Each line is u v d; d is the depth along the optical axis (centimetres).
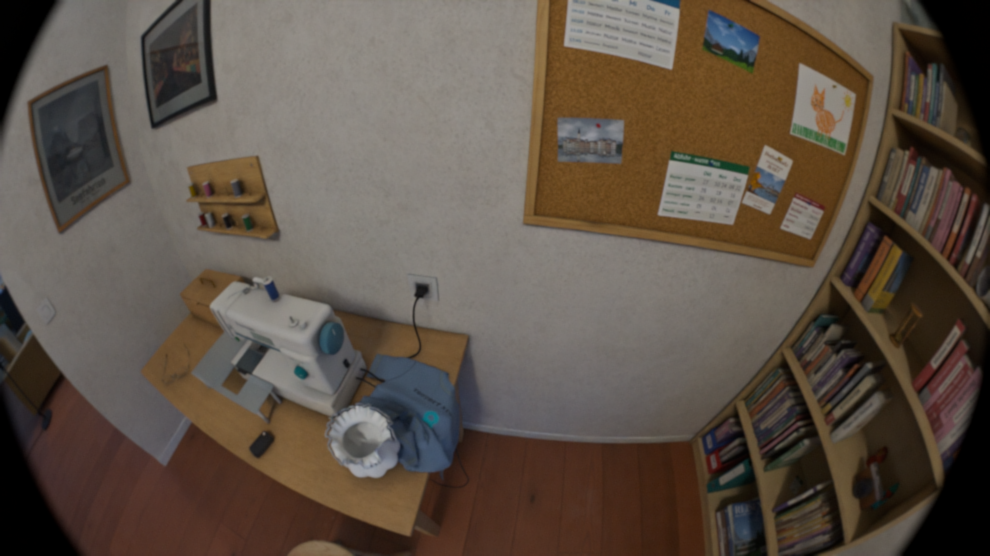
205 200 74.3
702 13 34.7
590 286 76.1
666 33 39.3
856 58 23.4
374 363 80.8
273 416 62.1
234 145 67.7
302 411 65.2
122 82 49.0
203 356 72.5
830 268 56.2
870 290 39.4
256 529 73.7
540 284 78.3
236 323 55.6
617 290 75.4
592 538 88.1
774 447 67.6
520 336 90.8
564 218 65.2
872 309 38.7
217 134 66.0
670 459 114.5
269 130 64.0
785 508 48.9
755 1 28.4
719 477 86.1
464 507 102.4
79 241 45.5
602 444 126.6
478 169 63.6
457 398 106.7
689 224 60.1
